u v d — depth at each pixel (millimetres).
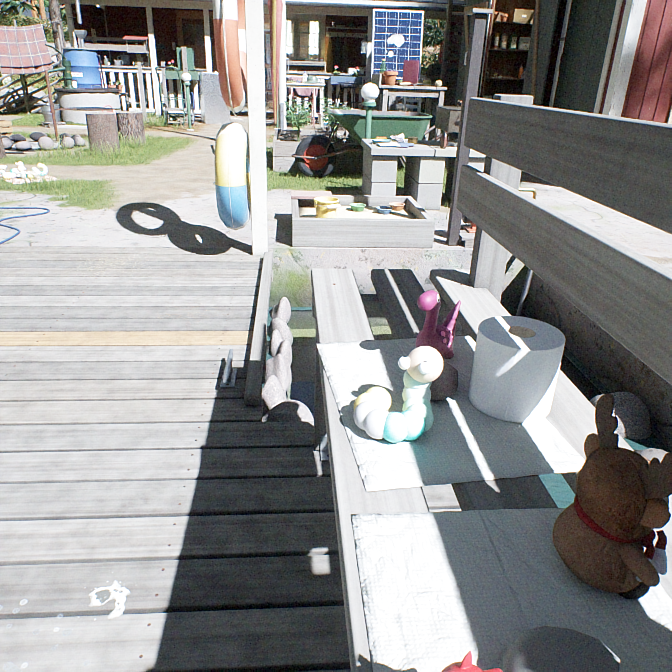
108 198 4175
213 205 4093
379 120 4809
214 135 8420
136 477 1360
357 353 984
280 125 6872
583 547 526
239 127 2724
